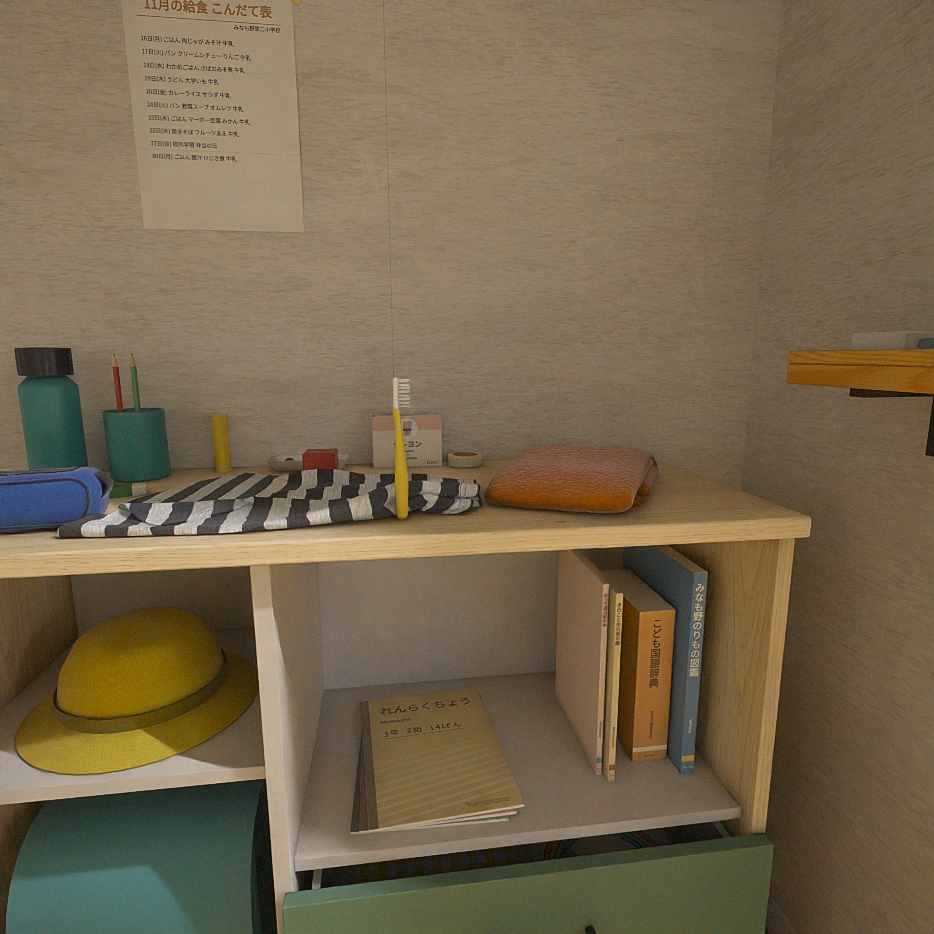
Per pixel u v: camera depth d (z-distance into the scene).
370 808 0.683
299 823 0.671
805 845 0.867
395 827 0.658
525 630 0.980
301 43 0.786
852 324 0.751
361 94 0.807
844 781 0.788
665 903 0.659
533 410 0.921
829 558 0.803
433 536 0.540
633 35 0.842
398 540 0.536
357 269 0.847
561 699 0.894
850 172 0.747
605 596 0.708
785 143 0.864
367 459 0.899
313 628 0.842
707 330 0.937
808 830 0.860
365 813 0.681
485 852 0.805
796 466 0.862
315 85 0.797
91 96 0.763
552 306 0.896
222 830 0.692
